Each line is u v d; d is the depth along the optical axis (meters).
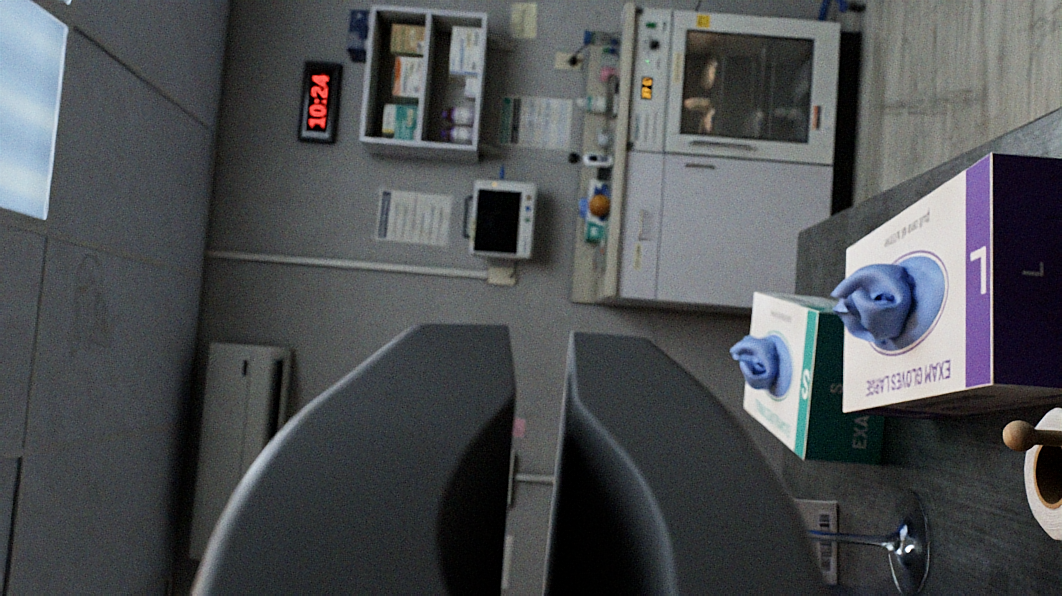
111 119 3.264
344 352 4.231
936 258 0.610
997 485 0.649
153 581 3.964
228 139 4.290
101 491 3.391
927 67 3.236
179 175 3.916
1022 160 0.547
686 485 0.121
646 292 3.788
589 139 4.277
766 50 3.856
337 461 0.121
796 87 3.847
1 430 2.696
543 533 4.184
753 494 0.120
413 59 4.101
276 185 4.278
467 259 4.261
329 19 4.329
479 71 4.055
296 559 0.106
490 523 0.144
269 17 4.328
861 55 3.917
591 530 0.140
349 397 0.135
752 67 3.851
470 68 4.096
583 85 4.316
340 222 4.268
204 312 4.238
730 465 0.126
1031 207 0.543
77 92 3.013
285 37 4.322
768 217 3.811
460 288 4.252
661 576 0.113
